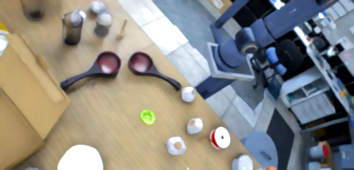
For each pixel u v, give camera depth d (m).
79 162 0.359
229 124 2.005
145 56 0.684
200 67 2.170
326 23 2.084
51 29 0.551
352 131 1.903
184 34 2.291
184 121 0.668
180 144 0.536
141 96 0.626
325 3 0.460
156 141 0.581
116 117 0.550
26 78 0.340
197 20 2.577
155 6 2.263
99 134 0.500
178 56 2.069
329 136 2.801
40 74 0.310
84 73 0.524
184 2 2.631
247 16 3.013
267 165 1.233
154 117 0.609
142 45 0.725
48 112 0.344
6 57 0.340
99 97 0.549
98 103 0.539
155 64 0.716
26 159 0.371
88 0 0.685
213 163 0.647
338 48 2.019
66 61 0.538
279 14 0.570
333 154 2.471
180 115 0.671
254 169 0.732
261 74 2.576
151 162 0.540
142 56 0.683
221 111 2.030
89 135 0.484
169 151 0.532
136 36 0.730
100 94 0.555
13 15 0.501
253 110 2.328
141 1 2.177
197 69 2.129
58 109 0.336
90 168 0.367
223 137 0.691
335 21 2.068
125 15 0.750
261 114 2.384
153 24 2.098
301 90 2.828
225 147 0.708
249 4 2.880
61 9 0.603
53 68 0.506
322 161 2.236
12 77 0.347
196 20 2.565
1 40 0.446
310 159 2.231
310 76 2.467
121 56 0.654
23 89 0.347
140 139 0.557
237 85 2.378
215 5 3.005
